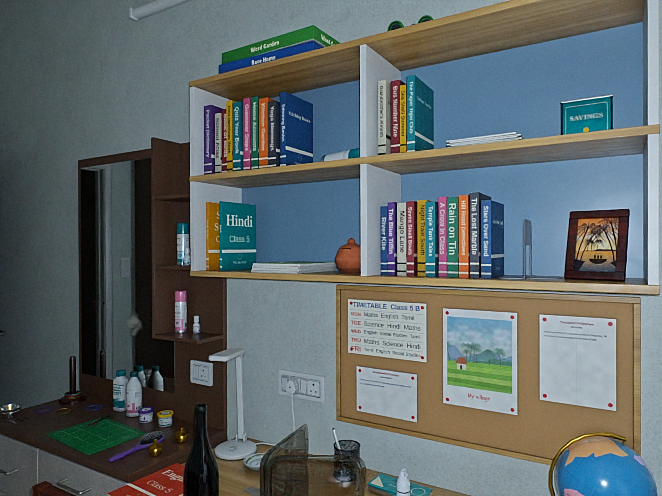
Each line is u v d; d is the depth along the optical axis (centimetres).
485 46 126.7
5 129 265.2
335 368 157.6
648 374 113.6
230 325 181.0
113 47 216.1
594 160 118.4
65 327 236.6
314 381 161.0
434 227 120.8
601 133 97.4
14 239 260.9
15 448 179.2
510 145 106.4
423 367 141.0
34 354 251.2
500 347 129.3
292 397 164.0
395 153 120.6
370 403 149.4
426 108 131.4
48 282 244.1
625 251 102.9
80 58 229.0
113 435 175.5
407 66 140.6
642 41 113.2
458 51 129.9
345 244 140.0
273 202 169.4
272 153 145.4
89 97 225.5
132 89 209.5
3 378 267.8
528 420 126.2
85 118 227.2
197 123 158.6
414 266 124.7
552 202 123.4
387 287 146.2
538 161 122.7
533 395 125.6
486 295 131.1
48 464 167.9
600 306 117.6
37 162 248.8
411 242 124.6
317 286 161.0
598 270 106.1
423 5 141.5
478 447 132.4
